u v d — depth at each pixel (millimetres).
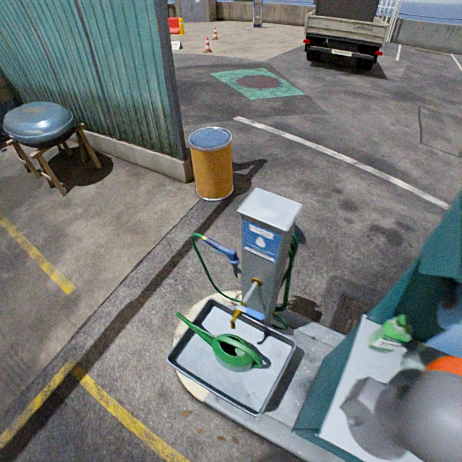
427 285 693
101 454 1273
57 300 1990
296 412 1346
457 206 486
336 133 3845
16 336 1744
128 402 1491
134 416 1432
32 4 2289
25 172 3365
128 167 3286
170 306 2001
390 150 3559
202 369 1280
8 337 1734
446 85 6363
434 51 10041
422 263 586
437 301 708
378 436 599
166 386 1582
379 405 607
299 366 1542
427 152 3579
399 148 3613
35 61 2984
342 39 5686
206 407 1494
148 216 2671
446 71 7649
